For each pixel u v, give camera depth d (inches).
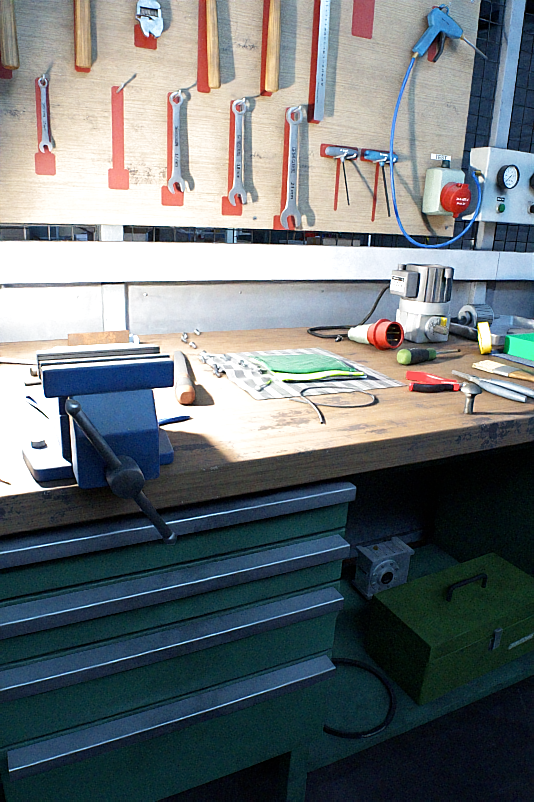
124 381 21.60
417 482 76.40
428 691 48.42
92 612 25.66
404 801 45.67
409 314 53.25
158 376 22.12
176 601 28.92
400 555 62.34
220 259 52.55
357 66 53.55
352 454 28.88
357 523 73.91
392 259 60.68
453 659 48.75
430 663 47.19
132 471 20.32
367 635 57.14
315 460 27.98
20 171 44.31
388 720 46.56
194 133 49.13
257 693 31.88
